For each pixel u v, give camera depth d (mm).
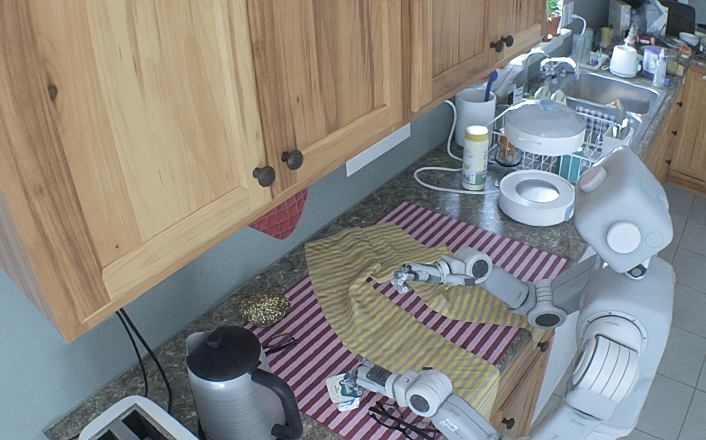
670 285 805
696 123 3051
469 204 1646
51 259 620
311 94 893
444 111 1933
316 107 913
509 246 1469
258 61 778
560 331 1683
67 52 550
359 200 1688
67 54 551
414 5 1040
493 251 1455
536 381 1583
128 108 640
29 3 487
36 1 496
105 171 641
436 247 1455
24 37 494
